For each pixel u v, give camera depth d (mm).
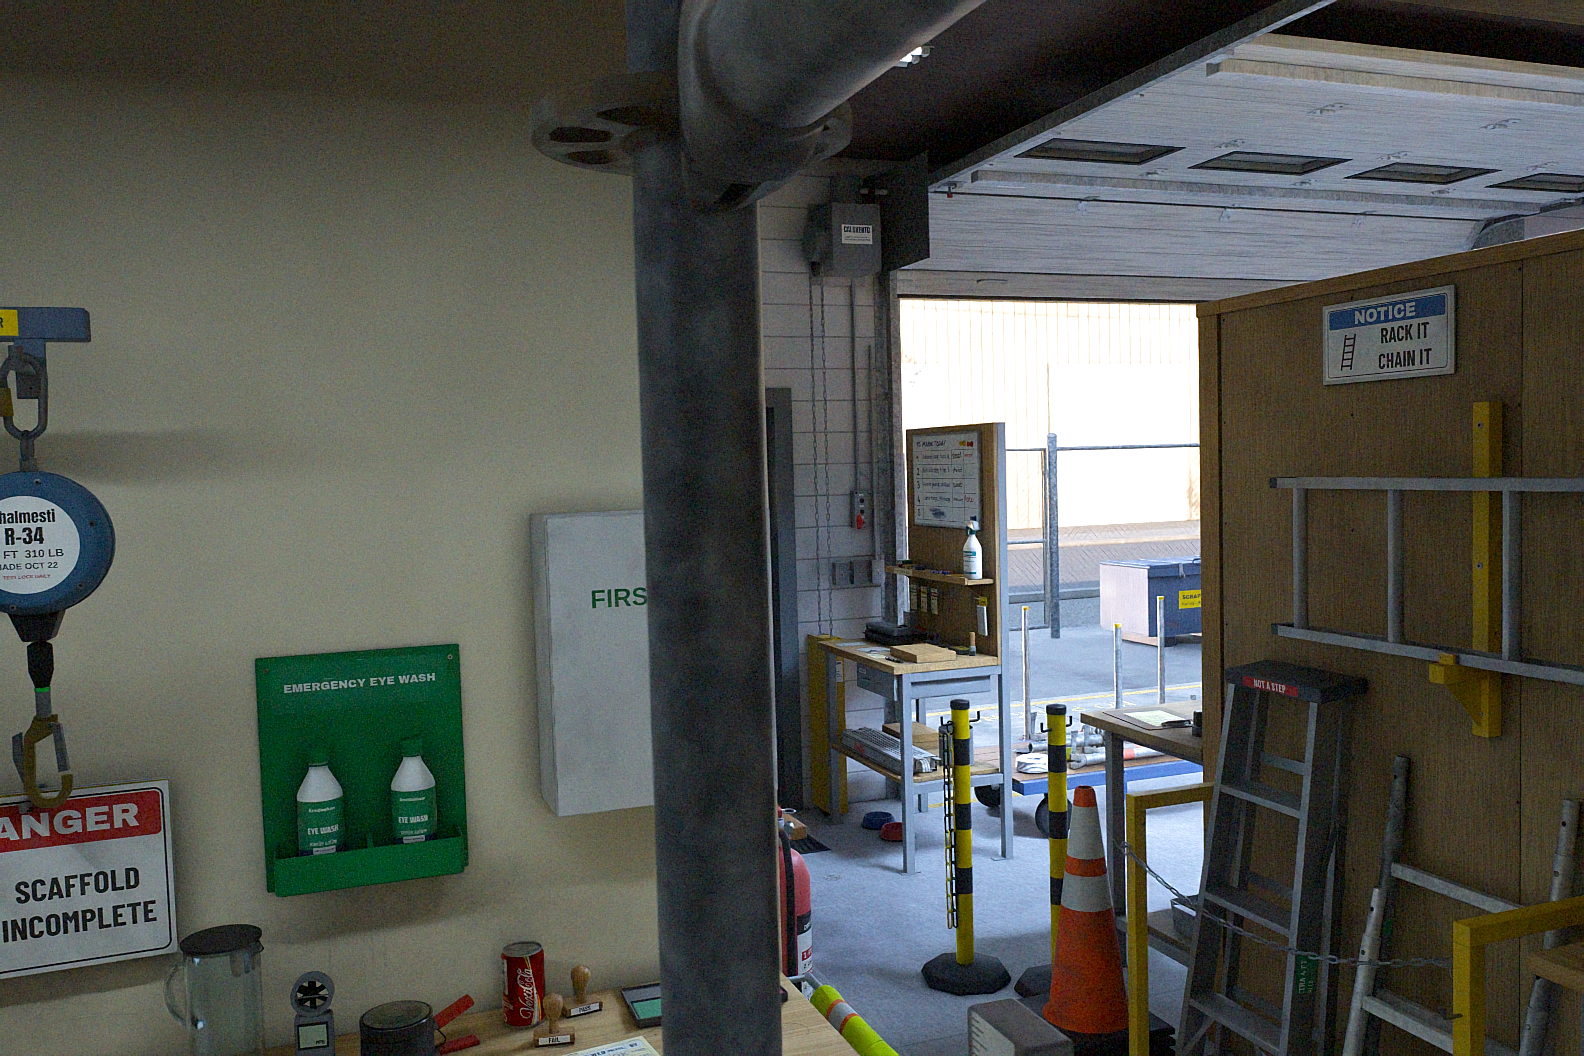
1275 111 4986
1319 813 3142
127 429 1846
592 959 2121
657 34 467
